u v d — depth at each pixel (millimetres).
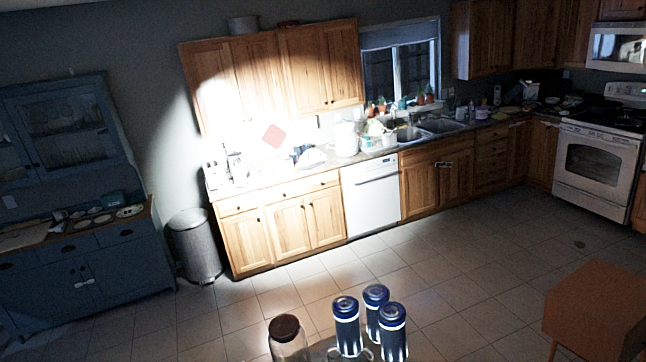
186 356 2819
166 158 3461
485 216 4036
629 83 3652
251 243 3385
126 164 3352
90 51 2974
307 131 3886
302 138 3892
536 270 3189
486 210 4143
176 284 3495
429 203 4016
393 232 3977
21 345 3140
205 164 3376
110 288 3244
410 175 3793
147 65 3151
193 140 3495
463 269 3315
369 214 3782
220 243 3952
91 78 2739
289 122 3674
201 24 3196
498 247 3532
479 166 4093
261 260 3484
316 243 3640
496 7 3844
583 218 3783
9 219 3160
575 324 2075
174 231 3351
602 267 2285
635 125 3243
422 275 3310
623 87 3705
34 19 2782
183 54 2941
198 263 3477
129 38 3040
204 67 3028
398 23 3855
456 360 2509
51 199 3226
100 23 2936
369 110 4036
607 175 3533
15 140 2717
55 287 3072
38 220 3170
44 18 2801
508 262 3324
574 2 3700
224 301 3323
